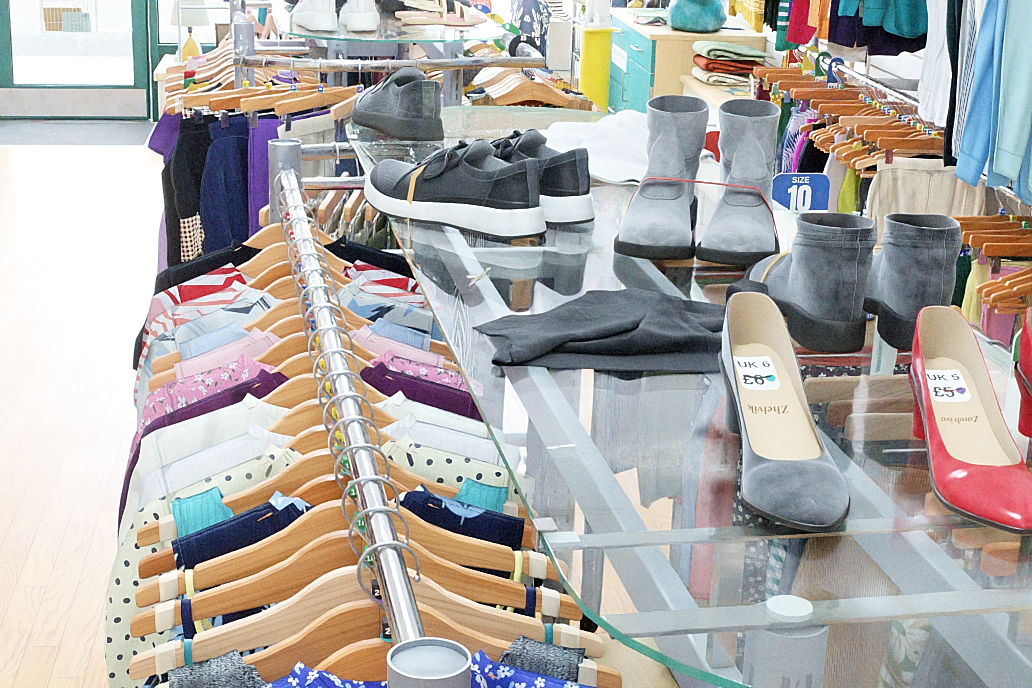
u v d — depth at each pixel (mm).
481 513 1696
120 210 7750
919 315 1388
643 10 8246
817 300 1613
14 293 6367
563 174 2090
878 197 4765
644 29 7663
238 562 1585
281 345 2099
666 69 7573
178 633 1661
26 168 8599
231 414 1946
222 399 2025
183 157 4141
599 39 7760
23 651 3656
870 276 1735
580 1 7841
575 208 2097
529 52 4602
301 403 1868
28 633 3737
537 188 2028
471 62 4235
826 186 2477
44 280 6556
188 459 1854
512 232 2019
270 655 1381
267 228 2658
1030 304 3877
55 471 4664
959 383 1376
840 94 5583
